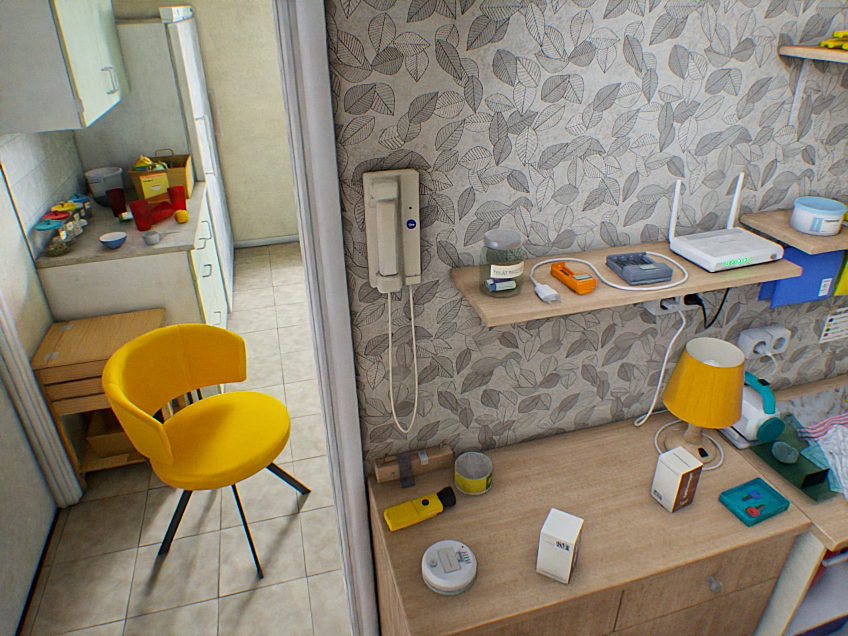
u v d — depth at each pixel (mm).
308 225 1024
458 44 968
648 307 1328
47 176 2517
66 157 2797
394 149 1019
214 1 3893
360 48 928
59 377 2130
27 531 2008
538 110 1061
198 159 3182
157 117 3030
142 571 2044
